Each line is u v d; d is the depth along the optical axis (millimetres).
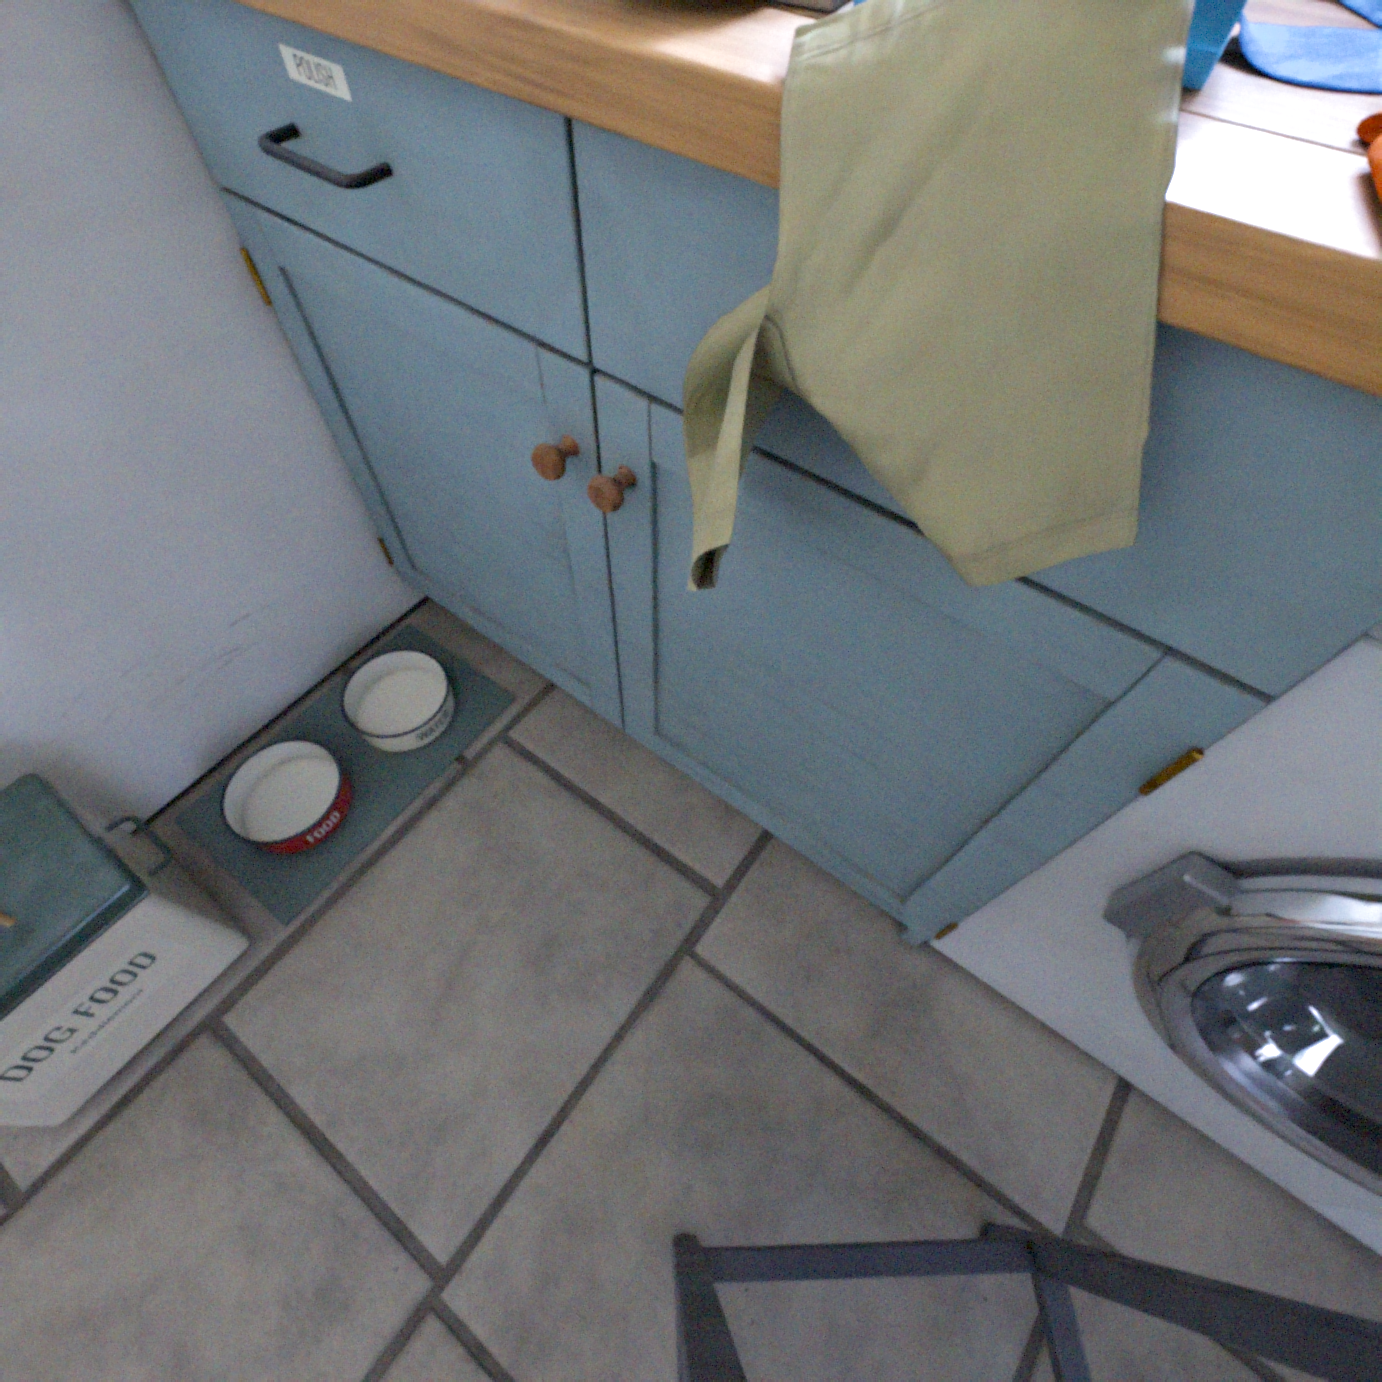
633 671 868
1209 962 543
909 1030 917
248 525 939
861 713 644
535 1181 824
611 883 1015
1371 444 285
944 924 817
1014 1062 899
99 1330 748
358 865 1027
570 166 431
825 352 336
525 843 1045
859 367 328
